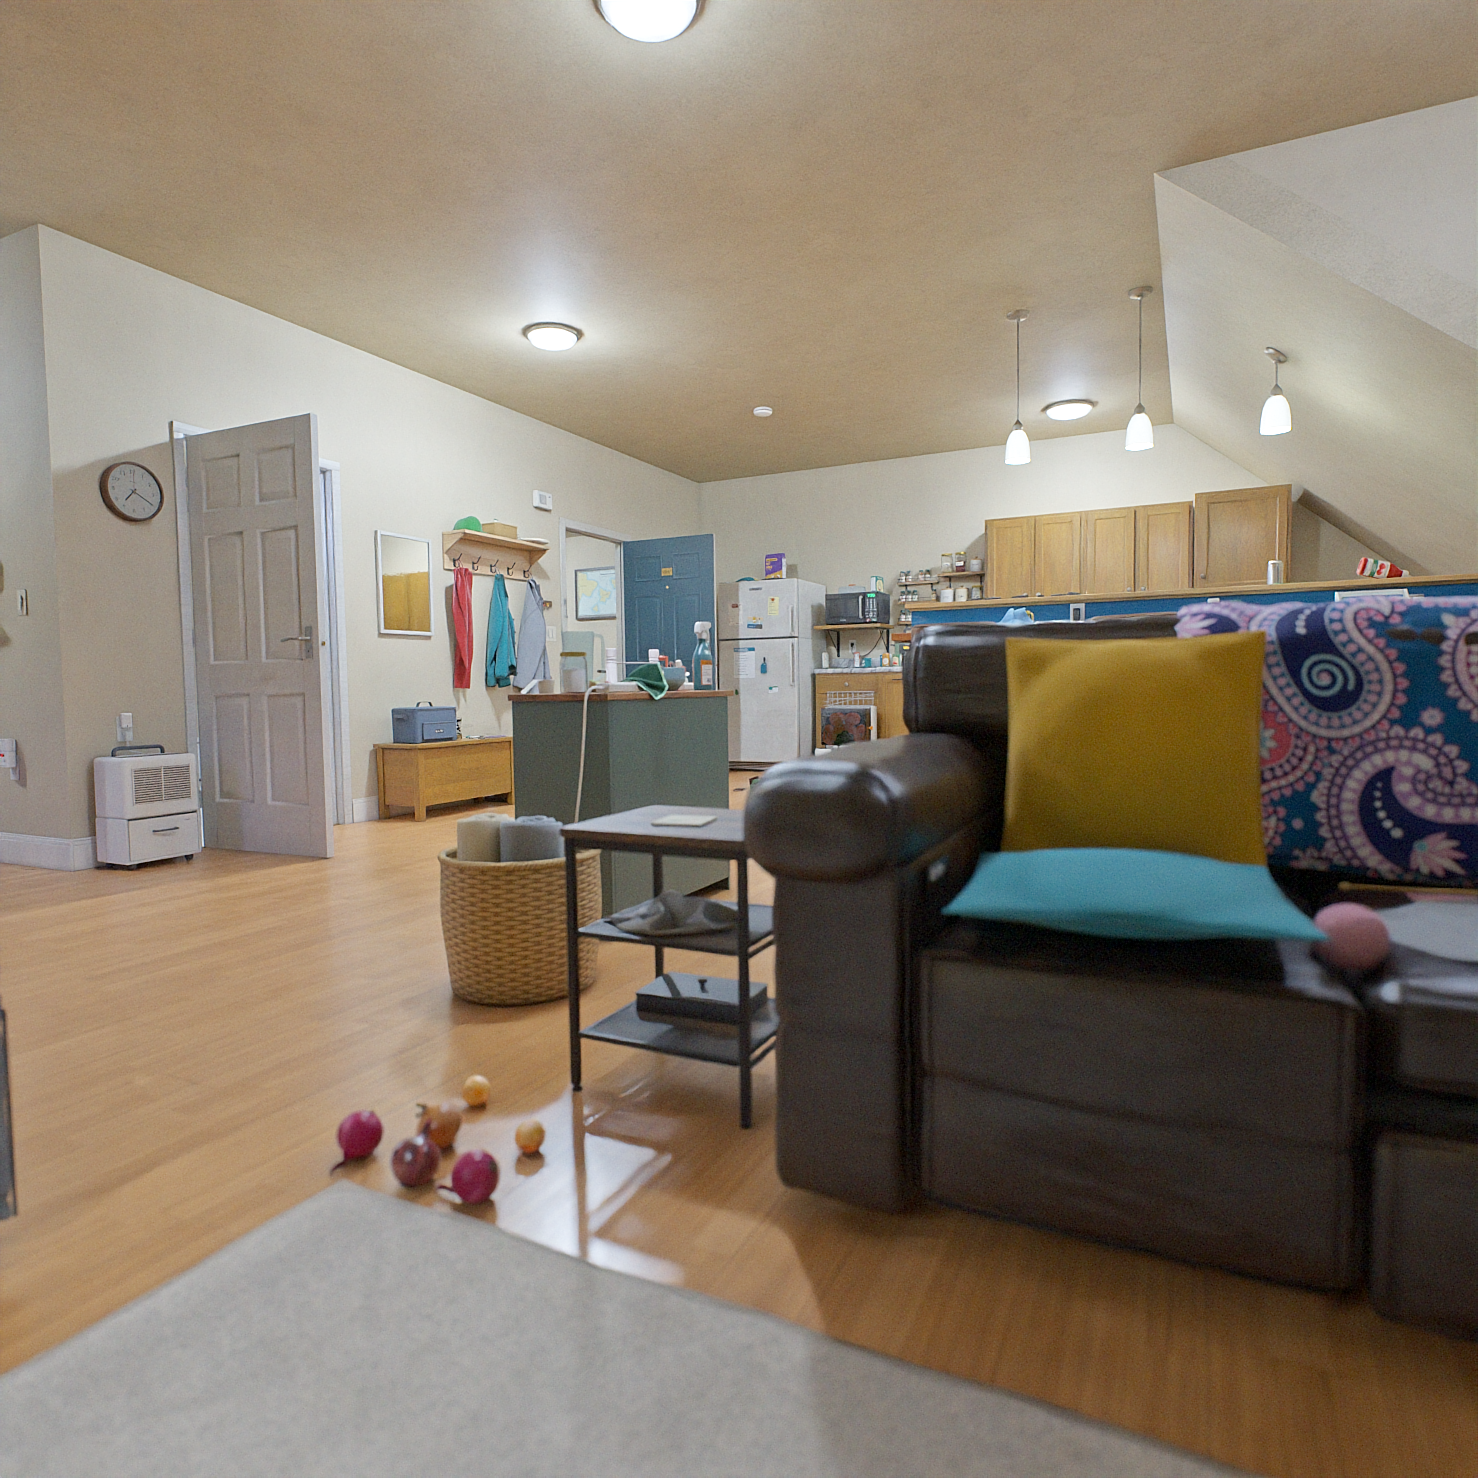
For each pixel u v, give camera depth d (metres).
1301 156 3.475
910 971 1.265
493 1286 1.190
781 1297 1.173
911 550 8.308
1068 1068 1.132
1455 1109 1.046
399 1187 1.446
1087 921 1.127
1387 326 3.555
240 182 3.666
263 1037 2.084
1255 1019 1.044
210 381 4.654
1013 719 1.699
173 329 4.483
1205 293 4.471
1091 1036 1.118
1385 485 5.262
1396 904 1.364
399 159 3.524
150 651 4.400
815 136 3.416
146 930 3.046
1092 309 5.048
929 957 1.228
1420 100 3.257
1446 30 2.905
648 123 3.322
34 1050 2.028
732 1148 1.552
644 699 2.970
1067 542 7.416
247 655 4.453
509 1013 2.215
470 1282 1.199
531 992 2.261
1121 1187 1.113
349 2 2.717
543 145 3.447
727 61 2.999
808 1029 1.315
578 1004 1.779
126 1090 1.816
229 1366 1.059
